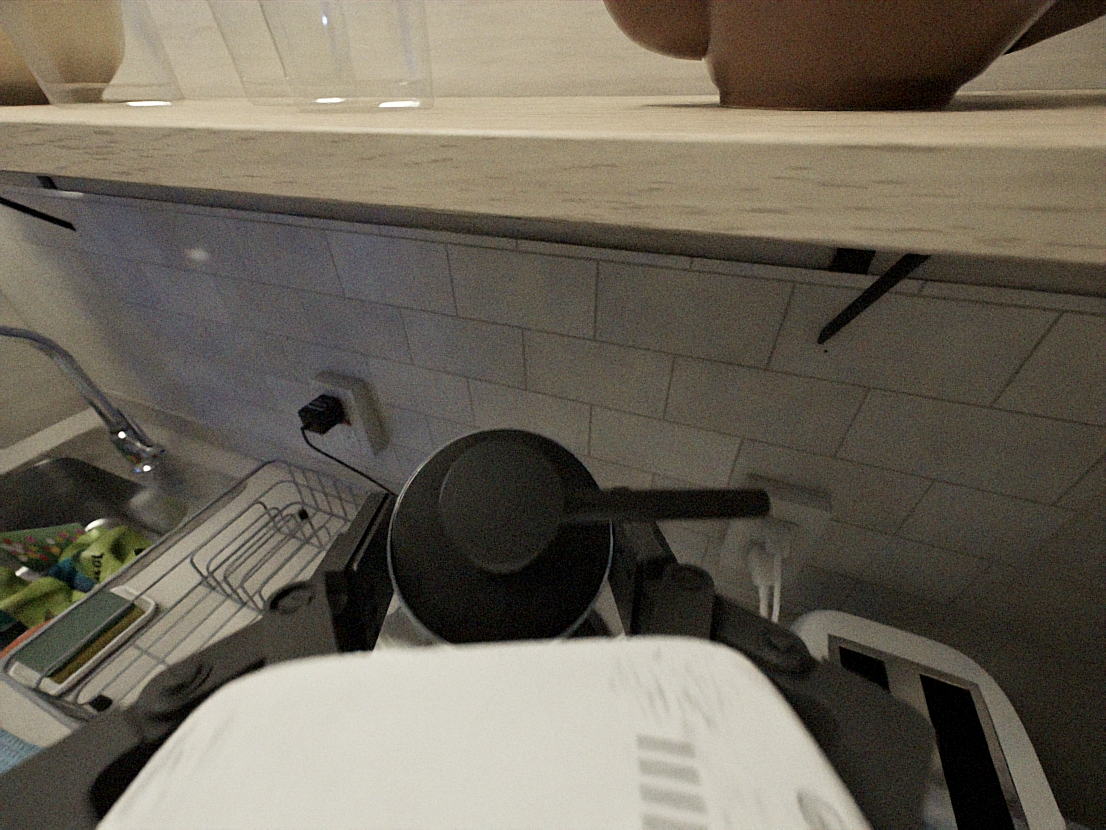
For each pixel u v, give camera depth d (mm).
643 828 51
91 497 900
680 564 112
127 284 657
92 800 69
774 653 92
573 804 53
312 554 664
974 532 376
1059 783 526
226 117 168
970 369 307
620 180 108
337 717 64
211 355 685
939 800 286
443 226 406
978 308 286
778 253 315
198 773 57
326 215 450
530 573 127
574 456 141
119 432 792
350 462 716
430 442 600
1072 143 78
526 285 402
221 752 60
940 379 318
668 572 108
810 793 57
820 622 379
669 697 68
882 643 365
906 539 405
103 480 852
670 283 351
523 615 123
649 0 150
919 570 420
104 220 587
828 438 377
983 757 310
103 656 542
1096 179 79
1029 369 294
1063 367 287
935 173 86
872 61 128
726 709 67
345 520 680
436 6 307
